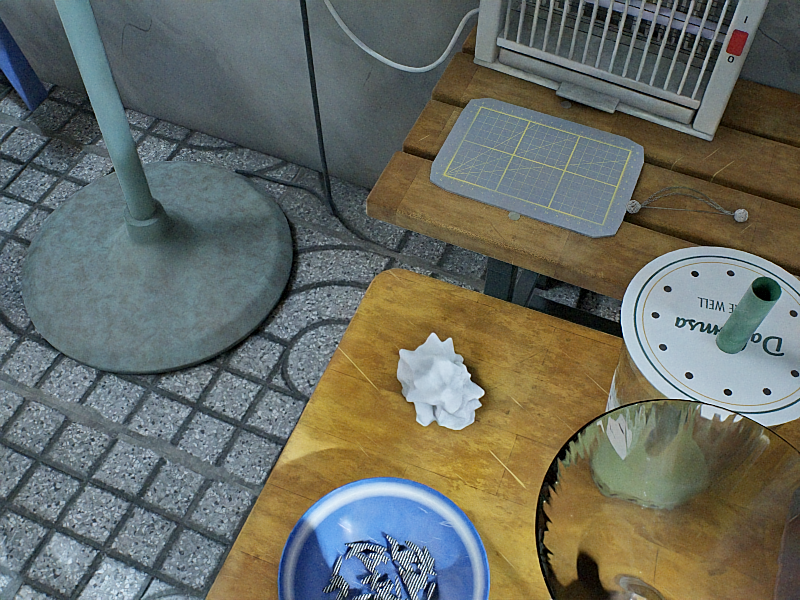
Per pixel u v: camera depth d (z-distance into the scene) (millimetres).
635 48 827
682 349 387
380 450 533
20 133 1397
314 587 475
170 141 1391
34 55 1425
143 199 1121
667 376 379
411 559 488
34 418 1100
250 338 1175
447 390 531
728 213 777
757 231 771
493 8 836
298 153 1338
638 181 804
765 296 360
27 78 1334
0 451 1073
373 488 494
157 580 983
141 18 1251
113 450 1076
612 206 782
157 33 1261
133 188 1100
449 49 990
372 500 496
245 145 1377
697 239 771
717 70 775
